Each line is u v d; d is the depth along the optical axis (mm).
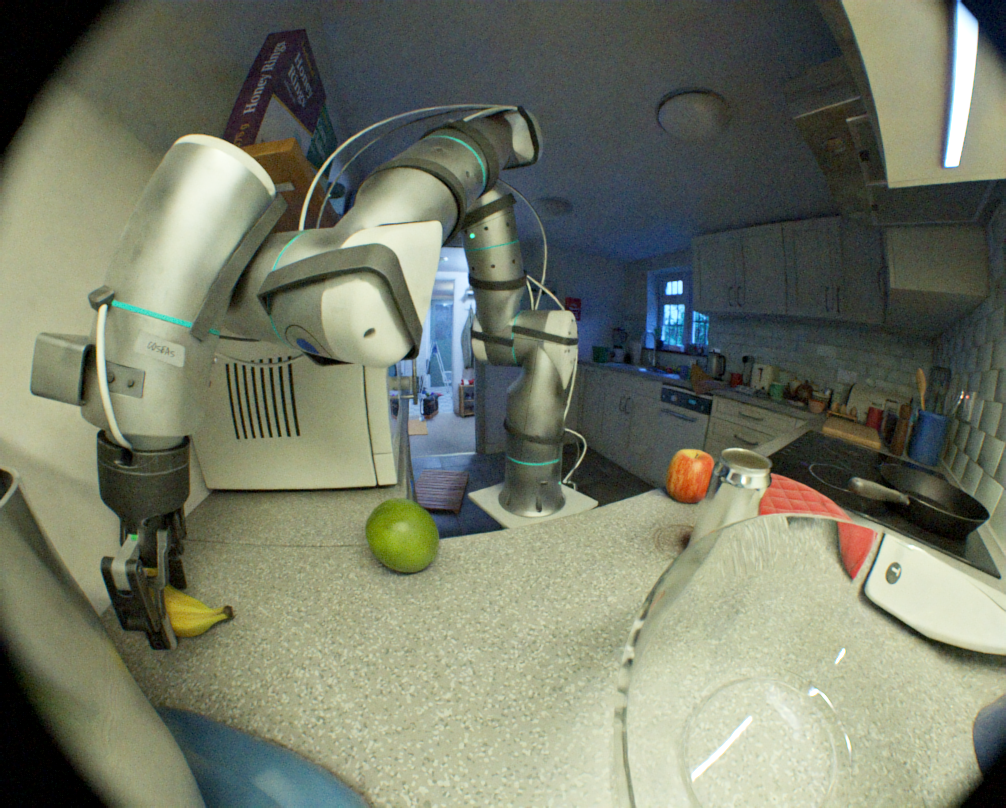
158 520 75
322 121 297
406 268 157
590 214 1787
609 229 2045
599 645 164
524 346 541
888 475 265
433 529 237
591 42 364
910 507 164
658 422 2061
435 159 181
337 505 319
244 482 271
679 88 477
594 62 445
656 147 865
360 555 240
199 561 137
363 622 161
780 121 430
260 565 176
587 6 240
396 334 173
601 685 128
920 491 202
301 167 207
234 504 249
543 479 596
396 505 225
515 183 1375
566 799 51
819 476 371
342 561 224
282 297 128
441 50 382
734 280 1540
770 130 497
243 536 202
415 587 214
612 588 225
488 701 116
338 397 319
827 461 431
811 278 1017
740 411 1413
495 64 469
